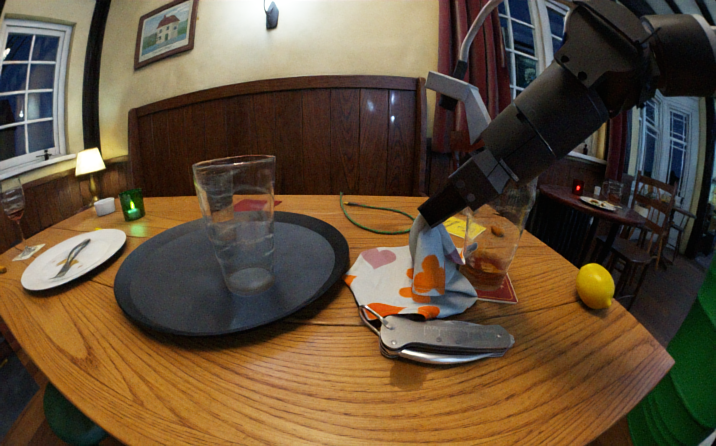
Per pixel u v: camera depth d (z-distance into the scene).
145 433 0.090
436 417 0.128
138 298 0.229
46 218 0.824
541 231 1.191
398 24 0.959
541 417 0.101
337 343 0.207
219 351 0.186
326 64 1.058
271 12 0.943
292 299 0.261
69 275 0.236
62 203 0.969
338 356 0.192
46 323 0.137
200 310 0.229
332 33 0.996
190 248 0.368
